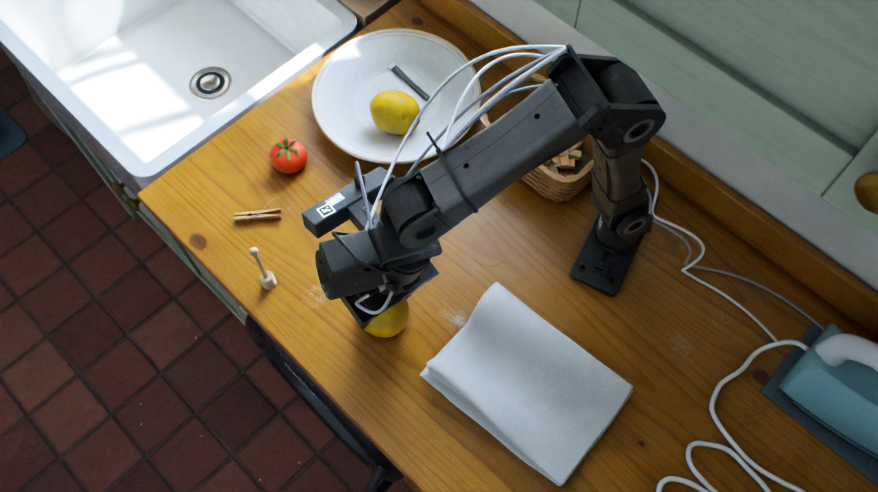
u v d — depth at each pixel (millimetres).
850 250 1027
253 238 1148
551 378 1021
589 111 727
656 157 1171
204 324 2036
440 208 781
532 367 1029
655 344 1071
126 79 1598
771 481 982
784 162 581
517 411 1000
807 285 1110
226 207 1174
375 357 1059
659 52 601
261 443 1886
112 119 1548
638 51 618
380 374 1048
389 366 1053
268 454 1874
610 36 631
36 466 1856
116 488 1833
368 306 937
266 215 1155
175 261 2126
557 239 1150
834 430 1002
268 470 1855
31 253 2135
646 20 591
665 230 1159
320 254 843
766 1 507
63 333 2022
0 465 1857
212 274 1126
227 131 1243
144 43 1646
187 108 1562
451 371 1017
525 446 973
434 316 1089
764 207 1096
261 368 1978
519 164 766
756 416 1023
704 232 1158
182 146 1240
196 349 2002
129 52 1633
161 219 1164
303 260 1131
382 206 845
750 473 982
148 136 1528
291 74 1314
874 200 498
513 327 1037
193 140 1246
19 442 1884
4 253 2135
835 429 1002
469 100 1235
